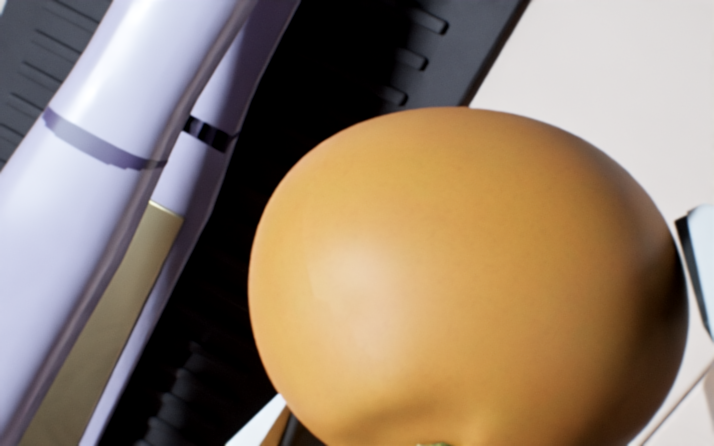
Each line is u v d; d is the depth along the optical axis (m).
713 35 0.285
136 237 0.335
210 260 0.349
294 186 0.144
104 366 0.355
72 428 0.368
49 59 0.344
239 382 0.361
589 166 0.142
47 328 0.283
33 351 0.285
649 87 0.295
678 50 0.289
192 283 0.354
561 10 0.295
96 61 0.274
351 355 0.132
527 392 0.131
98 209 0.276
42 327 0.283
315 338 0.135
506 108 0.309
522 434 0.133
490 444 0.133
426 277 0.131
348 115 0.318
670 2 0.286
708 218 0.145
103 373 0.356
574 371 0.132
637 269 0.137
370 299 0.132
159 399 0.373
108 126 0.274
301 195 0.142
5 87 0.352
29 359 0.285
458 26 0.302
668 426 0.325
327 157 0.144
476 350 0.130
